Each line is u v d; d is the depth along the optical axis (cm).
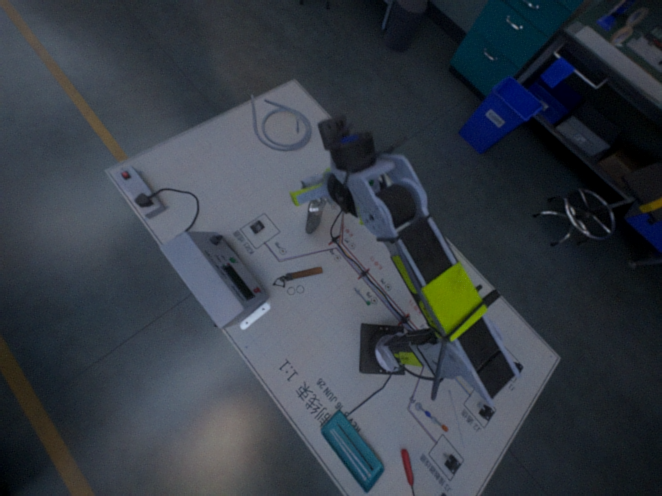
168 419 125.0
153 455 119.8
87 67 180.6
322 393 65.3
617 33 150.6
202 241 60.5
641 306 194.6
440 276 28.0
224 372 135.3
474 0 231.5
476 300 28.8
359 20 247.8
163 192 75.2
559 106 201.1
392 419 66.1
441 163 206.9
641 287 200.5
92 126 167.0
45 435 115.7
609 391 168.2
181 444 122.8
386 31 236.3
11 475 109.9
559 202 214.9
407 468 61.3
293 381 65.1
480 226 193.4
